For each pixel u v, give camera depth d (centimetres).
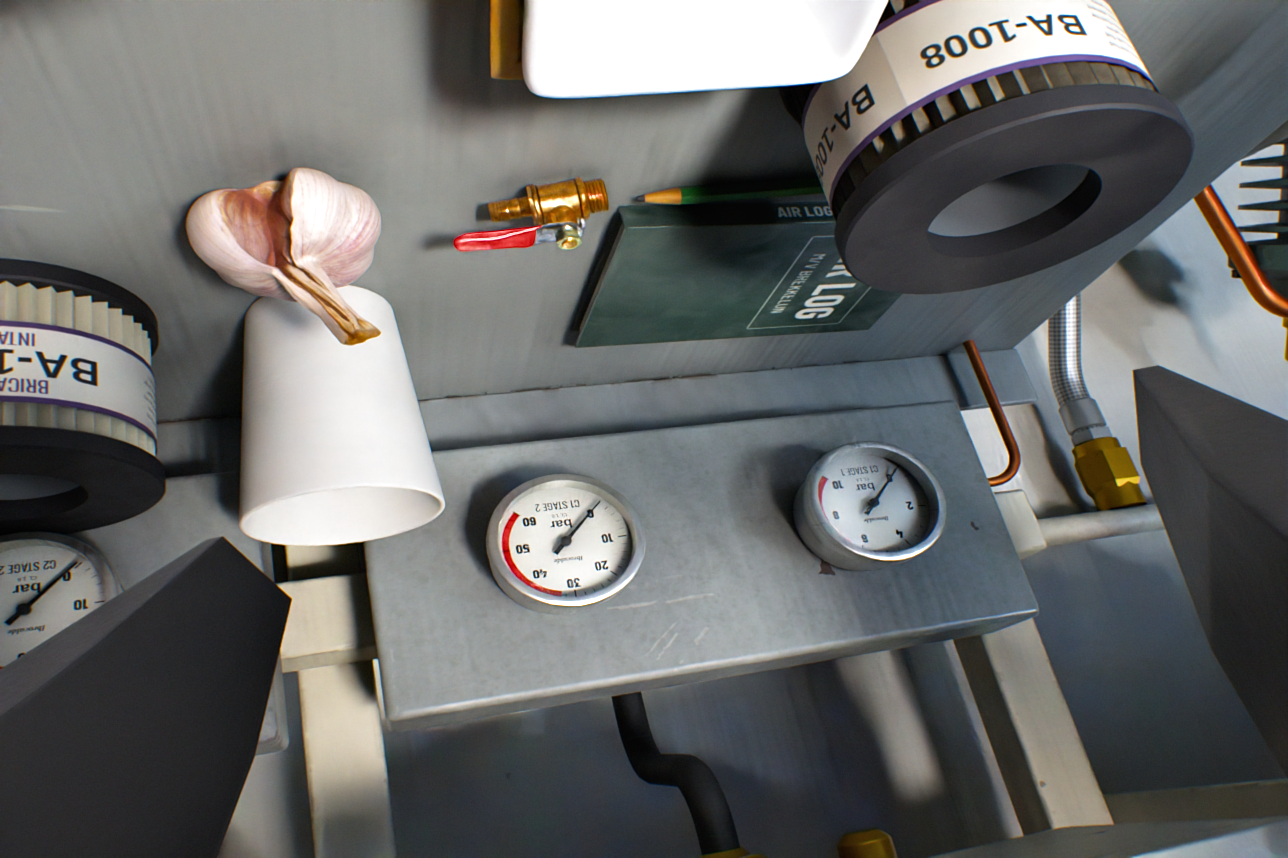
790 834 62.2
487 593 45.2
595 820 60.5
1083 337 84.3
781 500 50.0
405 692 42.7
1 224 34.2
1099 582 74.2
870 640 47.7
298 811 57.7
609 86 26.3
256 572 8.8
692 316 47.8
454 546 45.8
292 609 48.1
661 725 63.7
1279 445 5.3
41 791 6.6
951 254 32.7
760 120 36.5
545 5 23.3
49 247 35.8
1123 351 84.4
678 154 37.5
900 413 53.6
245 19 28.0
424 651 43.5
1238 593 5.5
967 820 64.7
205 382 47.4
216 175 33.9
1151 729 69.8
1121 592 74.2
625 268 42.4
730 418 56.6
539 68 25.1
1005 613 49.6
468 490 47.2
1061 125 26.7
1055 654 71.0
